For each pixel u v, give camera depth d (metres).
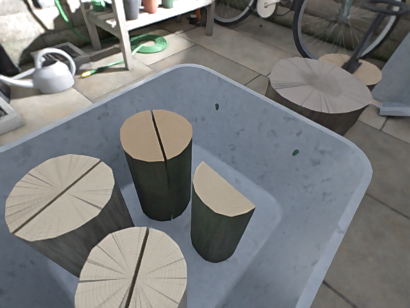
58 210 0.347
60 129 0.499
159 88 0.652
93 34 1.723
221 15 2.467
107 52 1.803
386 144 1.351
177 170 0.467
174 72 0.671
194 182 0.395
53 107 1.356
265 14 1.948
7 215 0.338
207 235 0.446
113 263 0.306
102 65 1.681
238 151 0.700
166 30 2.132
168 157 0.426
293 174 0.618
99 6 1.559
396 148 1.335
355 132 1.401
